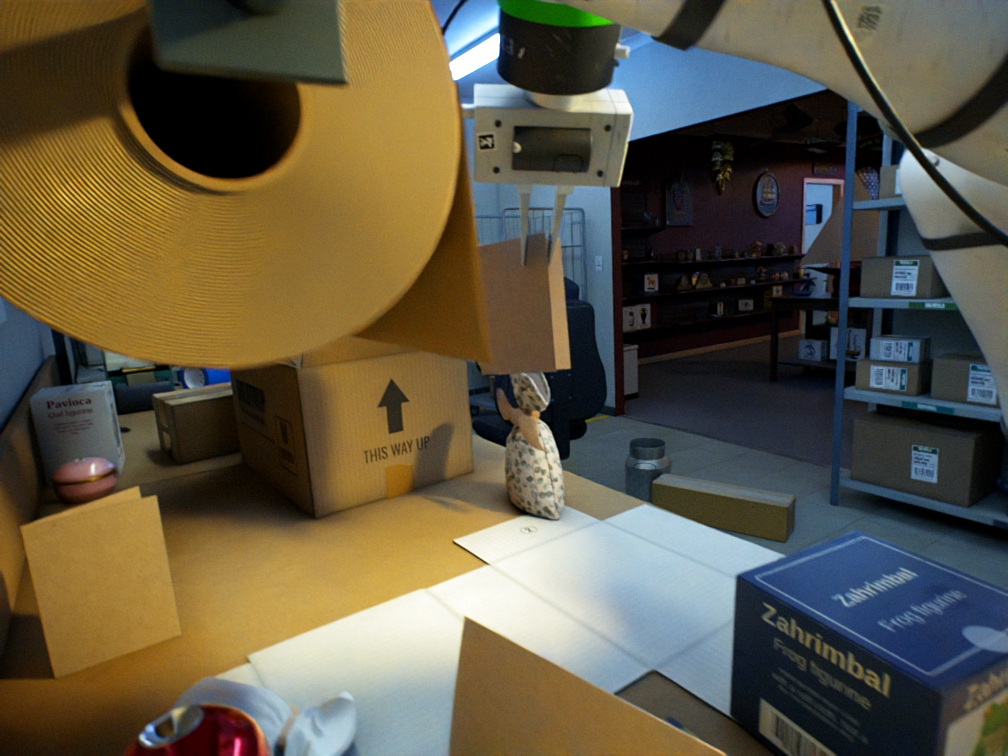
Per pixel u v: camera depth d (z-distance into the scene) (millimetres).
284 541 824
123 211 181
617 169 568
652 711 480
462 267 266
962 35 328
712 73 3660
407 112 226
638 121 4187
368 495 937
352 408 904
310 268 214
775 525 2624
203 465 1178
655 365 6935
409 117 226
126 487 1076
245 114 257
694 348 7516
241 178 281
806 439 3995
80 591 563
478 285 258
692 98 3802
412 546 789
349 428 905
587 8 356
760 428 4296
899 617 384
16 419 1009
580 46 470
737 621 447
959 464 2521
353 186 218
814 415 4546
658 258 6960
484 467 1078
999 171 386
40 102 168
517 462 860
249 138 268
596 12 358
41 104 168
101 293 181
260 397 1010
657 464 3084
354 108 215
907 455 2681
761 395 5253
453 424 1016
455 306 278
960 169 521
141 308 187
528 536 792
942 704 320
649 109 4093
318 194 212
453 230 265
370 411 922
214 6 142
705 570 683
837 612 392
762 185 7799
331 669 548
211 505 969
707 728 460
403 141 226
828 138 6364
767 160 7824
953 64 336
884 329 3047
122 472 1162
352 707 458
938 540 2560
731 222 7592
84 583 564
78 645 567
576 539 776
